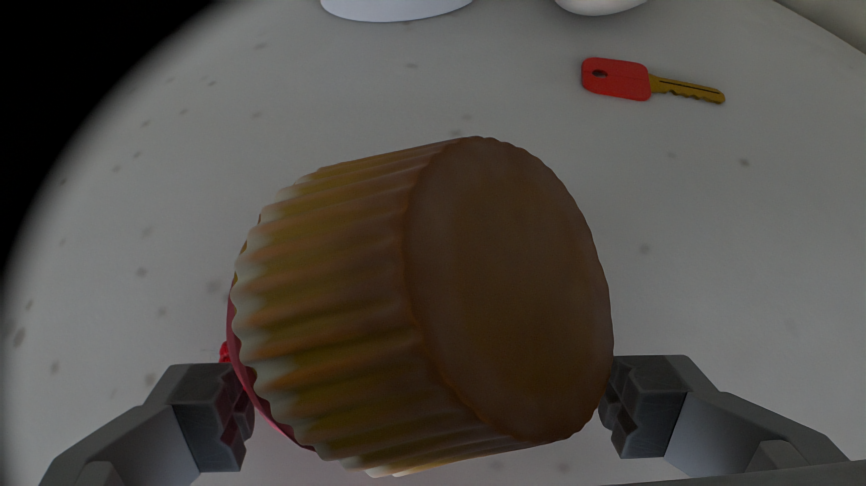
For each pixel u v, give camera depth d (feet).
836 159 0.579
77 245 0.301
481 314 0.214
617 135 0.484
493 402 0.215
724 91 0.540
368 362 0.188
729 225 0.508
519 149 0.252
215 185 0.356
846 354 0.533
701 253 0.493
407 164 0.190
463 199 0.206
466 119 0.437
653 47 0.520
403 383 0.193
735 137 0.531
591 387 0.298
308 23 0.389
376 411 0.205
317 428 0.213
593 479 0.435
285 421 0.209
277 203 0.198
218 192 0.356
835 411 0.519
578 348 0.289
